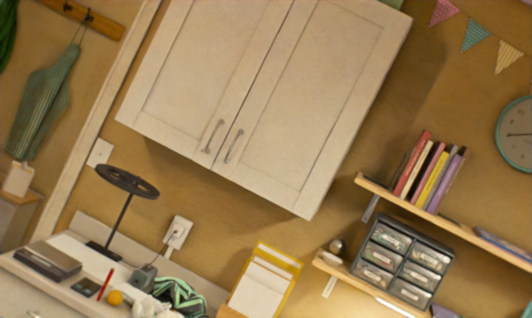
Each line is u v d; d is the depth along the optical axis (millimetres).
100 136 3320
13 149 5071
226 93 2917
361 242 3185
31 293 2731
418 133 3143
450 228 2890
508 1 3080
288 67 2892
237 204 3249
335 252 3125
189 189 3275
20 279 2735
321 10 2870
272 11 2886
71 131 5158
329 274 3206
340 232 3196
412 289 3138
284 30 2882
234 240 3255
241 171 2918
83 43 5130
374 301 3185
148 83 2956
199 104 2940
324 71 2875
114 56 5104
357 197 3182
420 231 3152
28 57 5184
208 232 3269
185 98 2947
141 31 3267
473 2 3099
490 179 3109
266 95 2898
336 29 2864
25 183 4914
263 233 3238
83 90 5139
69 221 3350
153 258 3265
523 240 3098
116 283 2980
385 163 3163
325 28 2870
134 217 3310
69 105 5155
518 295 3106
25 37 5183
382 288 3005
